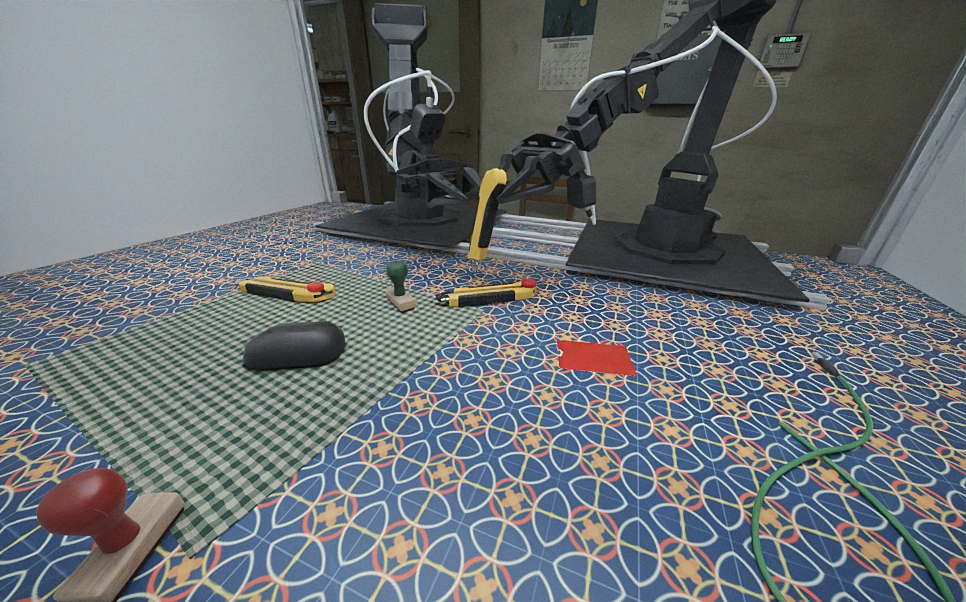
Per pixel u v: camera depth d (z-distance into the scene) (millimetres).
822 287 627
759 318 518
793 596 209
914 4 1449
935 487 275
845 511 256
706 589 211
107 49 664
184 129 801
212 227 894
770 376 396
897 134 1625
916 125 1590
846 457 299
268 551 224
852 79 1607
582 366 403
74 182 656
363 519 244
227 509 247
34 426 311
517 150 533
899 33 1497
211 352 413
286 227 909
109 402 338
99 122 672
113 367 385
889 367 416
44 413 325
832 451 296
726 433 320
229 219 931
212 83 836
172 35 750
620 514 251
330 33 4371
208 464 279
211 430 310
